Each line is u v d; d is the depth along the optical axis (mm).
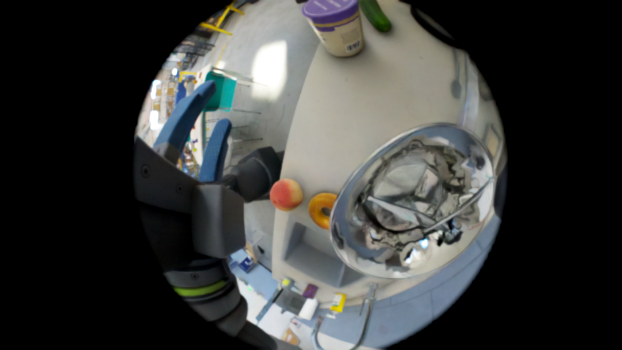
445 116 130
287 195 238
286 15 719
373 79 168
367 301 323
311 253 610
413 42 97
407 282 231
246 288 2275
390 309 193
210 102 694
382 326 138
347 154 233
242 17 826
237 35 1061
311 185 287
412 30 80
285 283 554
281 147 1395
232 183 297
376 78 165
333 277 494
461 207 51
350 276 426
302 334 386
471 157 55
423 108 148
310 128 245
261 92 1273
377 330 132
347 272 485
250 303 1865
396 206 122
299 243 648
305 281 535
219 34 1187
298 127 255
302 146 265
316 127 240
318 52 181
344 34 100
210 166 76
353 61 167
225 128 93
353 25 82
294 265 510
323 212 299
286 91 1152
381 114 186
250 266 2963
